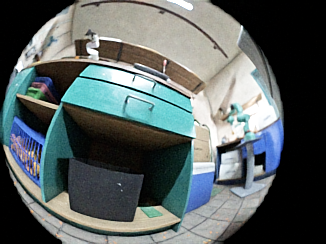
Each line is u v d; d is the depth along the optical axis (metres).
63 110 0.250
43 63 0.193
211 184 0.518
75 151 0.434
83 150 0.586
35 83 0.216
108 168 0.486
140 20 0.956
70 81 0.421
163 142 0.466
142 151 0.924
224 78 1.546
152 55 1.254
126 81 0.349
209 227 0.118
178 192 0.333
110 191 0.240
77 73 0.368
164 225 0.192
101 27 1.038
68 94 0.238
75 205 0.163
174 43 1.455
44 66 0.220
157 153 0.680
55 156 0.222
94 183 0.231
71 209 0.145
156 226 0.185
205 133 0.714
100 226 0.132
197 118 1.573
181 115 0.389
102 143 0.838
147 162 0.812
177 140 0.403
